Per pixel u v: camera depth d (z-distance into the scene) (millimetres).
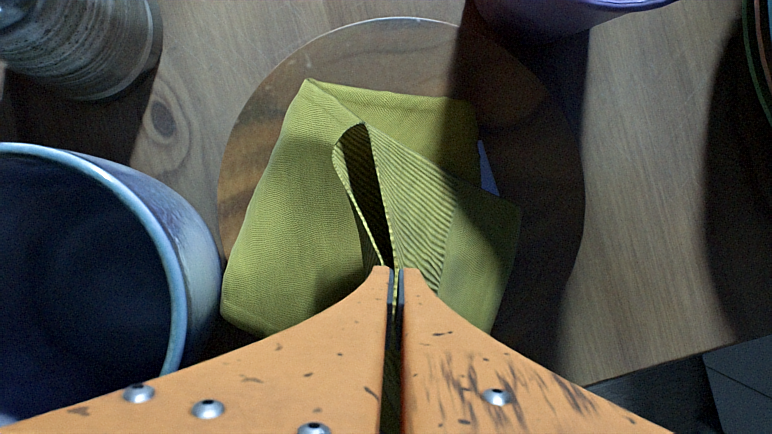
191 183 248
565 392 78
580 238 216
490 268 192
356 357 85
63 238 236
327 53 211
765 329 257
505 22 225
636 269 255
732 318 257
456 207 189
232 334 251
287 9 247
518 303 216
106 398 69
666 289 256
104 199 234
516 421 70
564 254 216
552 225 215
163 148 247
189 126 247
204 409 66
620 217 254
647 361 256
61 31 188
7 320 215
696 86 253
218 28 246
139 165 247
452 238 185
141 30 227
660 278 255
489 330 196
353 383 77
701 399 1027
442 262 178
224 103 248
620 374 256
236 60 247
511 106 214
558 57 251
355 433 65
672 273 255
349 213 206
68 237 237
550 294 216
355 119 203
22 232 219
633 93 252
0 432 61
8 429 61
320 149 200
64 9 183
